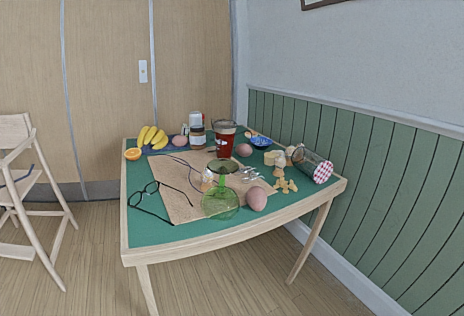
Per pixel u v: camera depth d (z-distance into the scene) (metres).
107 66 1.299
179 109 1.463
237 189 0.560
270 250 0.886
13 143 0.858
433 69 0.298
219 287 0.704
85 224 1.170
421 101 0.353
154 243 0.376
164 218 0.461
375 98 0.553
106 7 1.232
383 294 0.275
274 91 1.191
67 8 1.170
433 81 0.302
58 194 1.005
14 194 0.600
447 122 0.245
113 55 1.297
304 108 0.958
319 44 0.823
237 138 0.992
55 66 1.216
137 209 0.497
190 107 1.479
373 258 0.415
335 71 0.749
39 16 1.131
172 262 0.891
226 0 1.410
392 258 0.326
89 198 1.412
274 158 0.674
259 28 1.298
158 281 0.764
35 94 1.209
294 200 0.469
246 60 1.474
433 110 0.304
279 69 1.149
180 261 0.896
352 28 0.623
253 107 1.462
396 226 0.368
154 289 0.714
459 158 0.186
